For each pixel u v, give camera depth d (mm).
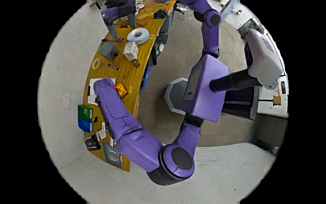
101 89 198
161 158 115
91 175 229
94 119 471
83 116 430
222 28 1215
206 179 472
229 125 1291
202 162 810
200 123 362
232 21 971
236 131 1308
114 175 383
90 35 272
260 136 1183
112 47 358
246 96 201
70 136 278
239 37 1241
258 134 1346
